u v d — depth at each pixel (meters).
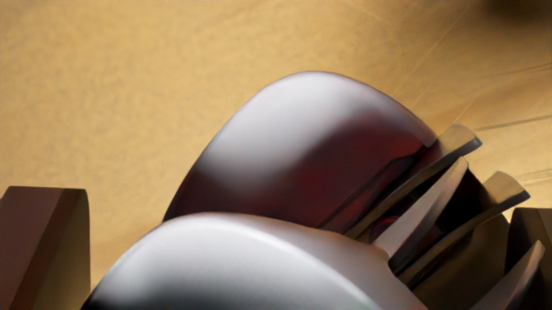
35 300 0.101
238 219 0.097
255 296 0.099
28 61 0.217
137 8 0.221
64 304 0.114
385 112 0.134
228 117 0.223
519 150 0.233
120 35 0.220
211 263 0.099
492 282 0.137
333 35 0.227
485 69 0.232
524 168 0.233
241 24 0.224
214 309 0.102
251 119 0.138
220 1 0.223
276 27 0.225
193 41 0.222
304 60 0.226
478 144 0.121
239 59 0.224
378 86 0.229
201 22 0.223
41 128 0.217
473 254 0.134
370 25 0.228
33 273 0.104
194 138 0.222
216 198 0.138
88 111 0.219
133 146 0.220
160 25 0.221
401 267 0.130
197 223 0.097
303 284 0.097
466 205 0.132
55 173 0.217
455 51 0.231
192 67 0.222
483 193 0.131
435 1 0.231
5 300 0.100
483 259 0.135
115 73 0.220
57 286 0.110
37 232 0.112
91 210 0.218
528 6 0.234
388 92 0.229
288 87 0.137
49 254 0.108
